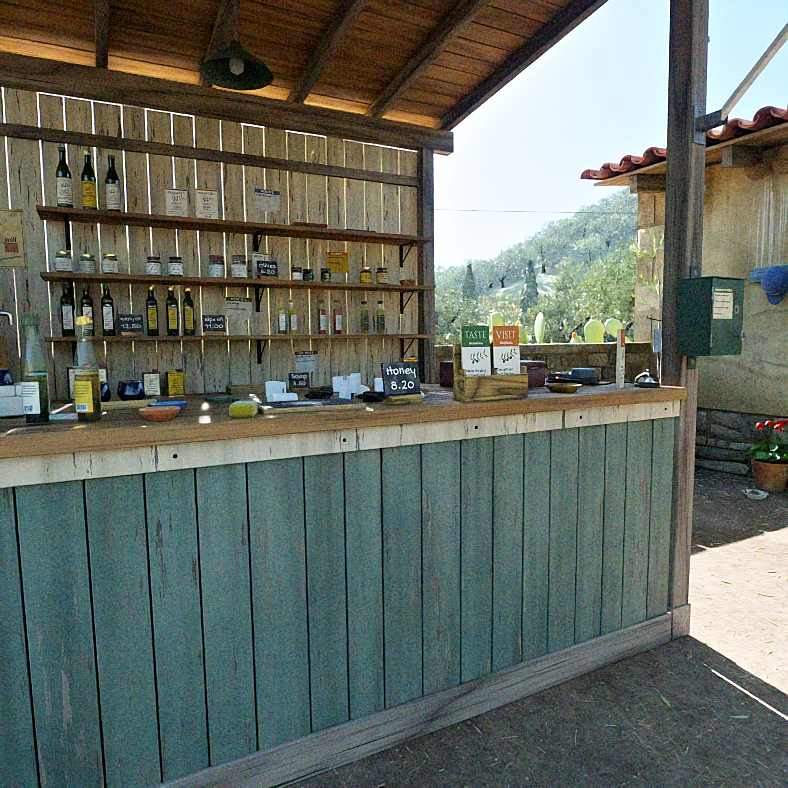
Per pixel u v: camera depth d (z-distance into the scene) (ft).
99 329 10.121
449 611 5.294
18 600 3.698
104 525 3.902
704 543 10.014
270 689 4.543
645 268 16.930
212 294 10.958
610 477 6.134
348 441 4.639
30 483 3.640
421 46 10.132
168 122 10.364
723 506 12.189
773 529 10.689
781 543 9.949
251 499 4.353
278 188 11.374
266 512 4.415
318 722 4.767
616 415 6.033
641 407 6.201
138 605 4.042
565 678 5.997
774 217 13.653
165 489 4.063
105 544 3.914
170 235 10.534
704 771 4.731
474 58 10.619
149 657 4.104
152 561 4.060
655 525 6.533
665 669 6.212
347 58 10.338
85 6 8.546
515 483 5.534
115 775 4.057
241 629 4.399
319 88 11.255
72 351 9.927
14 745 3.748
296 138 11.460
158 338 9.843
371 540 4.858
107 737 4.013
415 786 4.626
